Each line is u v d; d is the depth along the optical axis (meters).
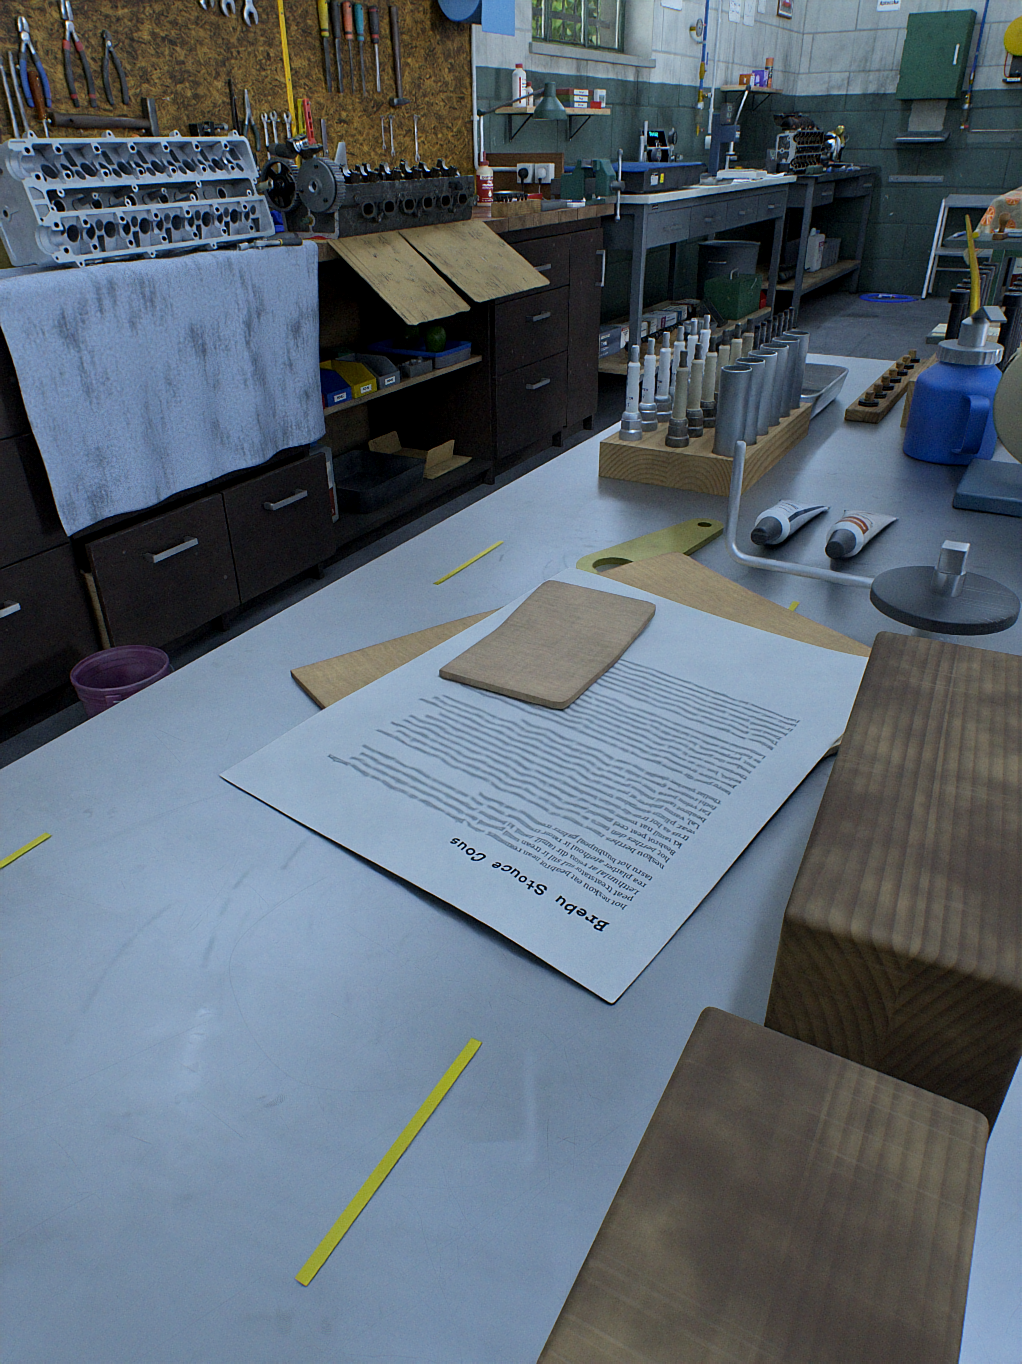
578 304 3.652
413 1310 0.236
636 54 4.998
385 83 3.273
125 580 2.049
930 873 0.270
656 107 5.174
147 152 2.007
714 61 5.620
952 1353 0.164
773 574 0.627
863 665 0.504
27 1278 0.244
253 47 2.763
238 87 2.751
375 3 3.141
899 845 0.281
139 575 2.078
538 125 4.203
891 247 7.275
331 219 2.359
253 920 0.355
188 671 0.522
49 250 1.792
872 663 0.377
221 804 0.417
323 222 2.374
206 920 0.355
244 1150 0.274
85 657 2.067
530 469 3.611
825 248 6.837
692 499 0.758
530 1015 0.315
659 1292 0.173
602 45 5.062
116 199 1.965
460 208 2.793
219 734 0.466
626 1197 0.189
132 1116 0.284
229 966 0.335
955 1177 0.191
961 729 0.335
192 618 2.245
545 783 0.419
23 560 1.886
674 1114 0.205
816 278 6.450
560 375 3.665
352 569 2.792
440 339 3.000
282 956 0.339
